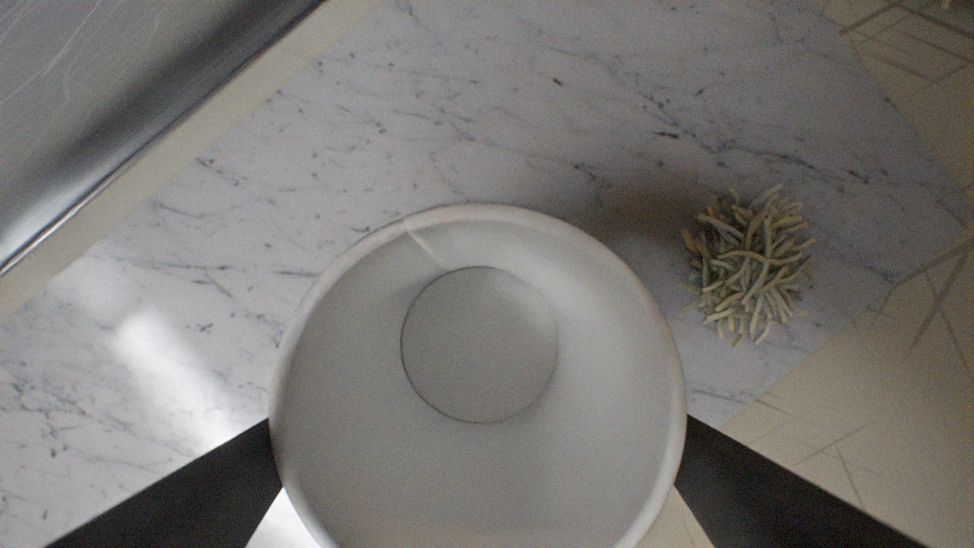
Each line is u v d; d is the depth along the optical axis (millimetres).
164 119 242
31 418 229
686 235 215
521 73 225
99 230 229
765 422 231
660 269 227
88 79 193
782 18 224
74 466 230
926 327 230
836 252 227
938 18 226
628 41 225
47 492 230
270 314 228
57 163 218
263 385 229
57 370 229
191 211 227
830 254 227
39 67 174
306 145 226
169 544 84
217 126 228
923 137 228
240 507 108
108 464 230
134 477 230
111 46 187
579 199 227
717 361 229
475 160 226
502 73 225
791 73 225
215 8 207
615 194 227
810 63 225
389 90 225
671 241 227
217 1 204
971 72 227
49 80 181
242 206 227
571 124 226
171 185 227
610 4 224
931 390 231
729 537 102
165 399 229
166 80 222
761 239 211
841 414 231
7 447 230
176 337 228
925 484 232
